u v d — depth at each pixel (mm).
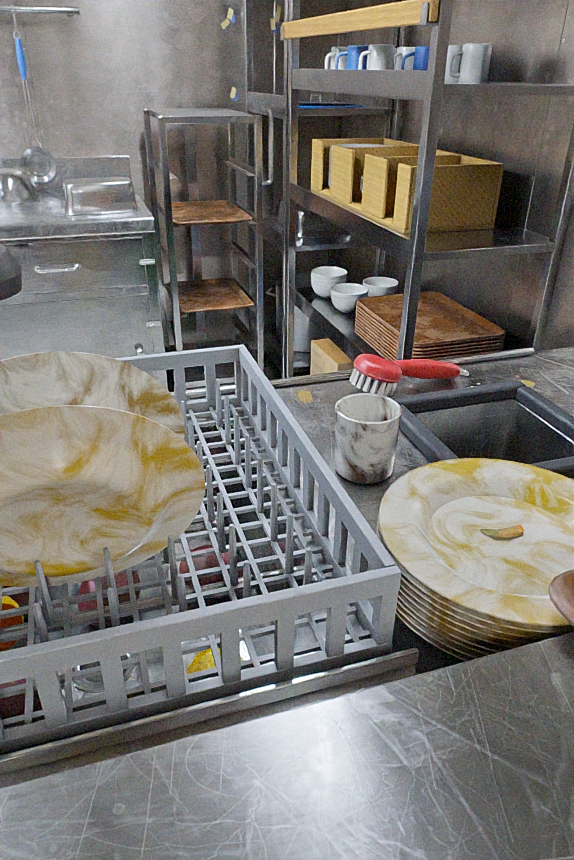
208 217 2528
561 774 380
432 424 972
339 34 2693
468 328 1886
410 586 541
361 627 587
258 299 2592
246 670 516
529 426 970
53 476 473
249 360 868
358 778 376
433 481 659
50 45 2433
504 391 985
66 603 592
